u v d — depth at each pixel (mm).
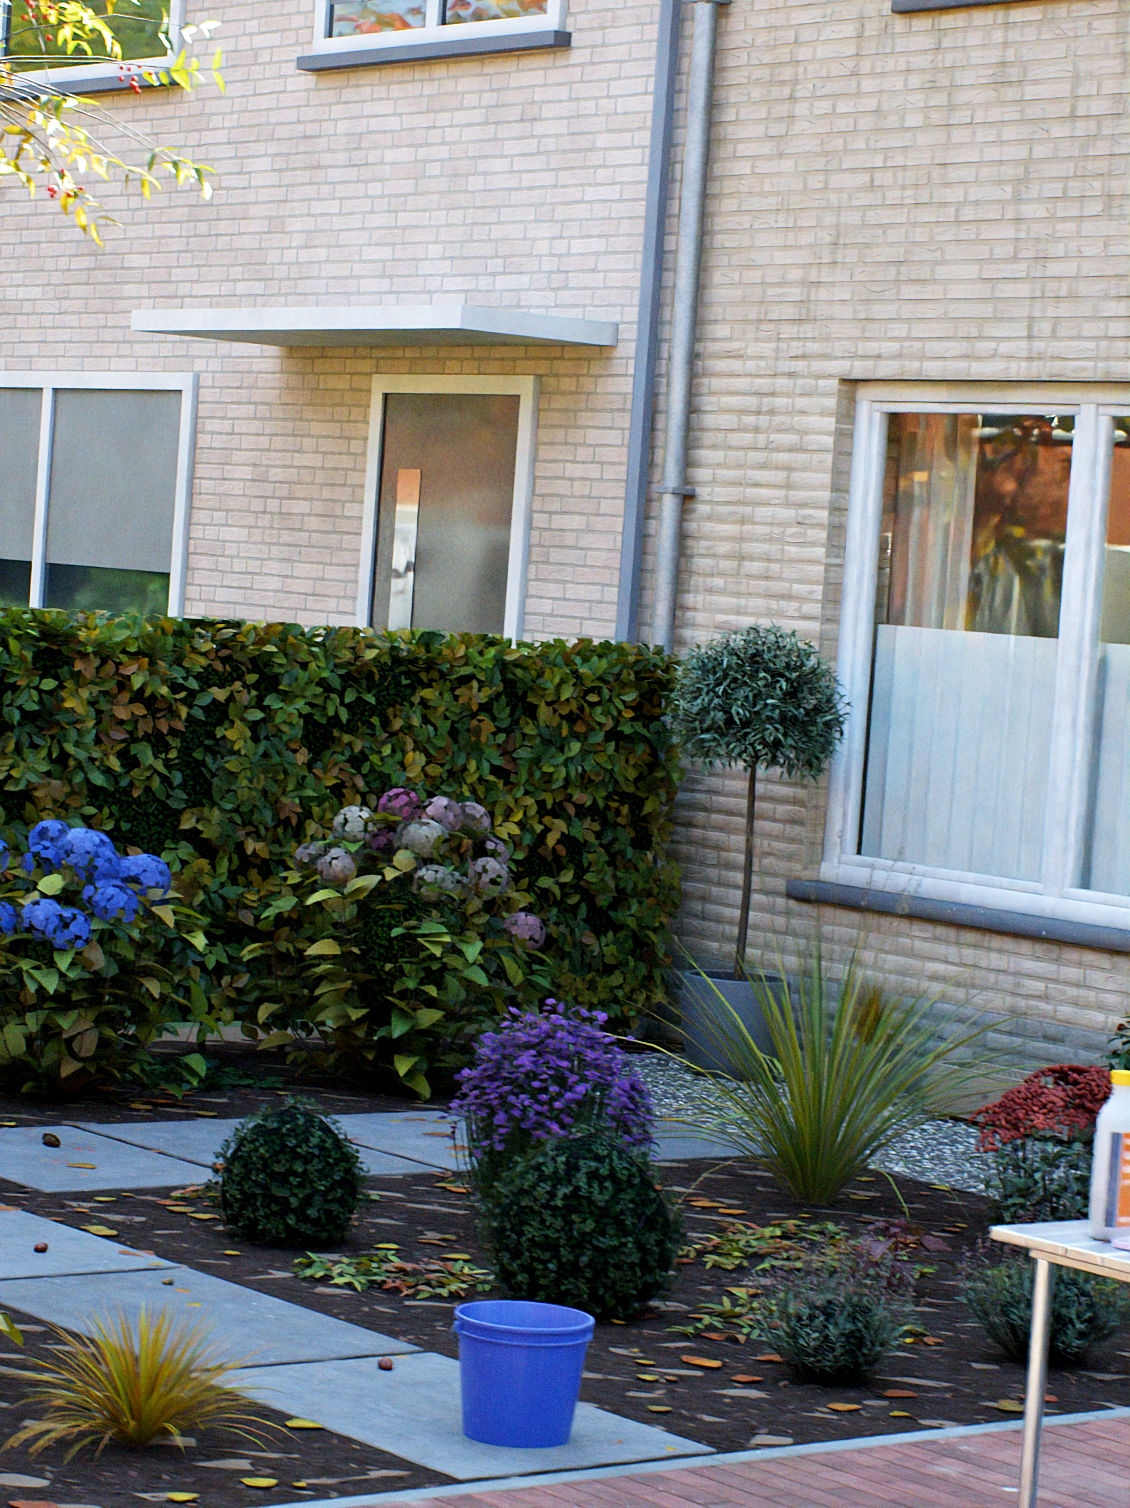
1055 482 14655
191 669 11960
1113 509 14806
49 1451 6867
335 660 12262
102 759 11783
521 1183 8418
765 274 13237
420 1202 9792
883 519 13110
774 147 13214
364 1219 9493
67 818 11694
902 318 12694
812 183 13058
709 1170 10649
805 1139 9931
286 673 12127
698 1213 9924
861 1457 7267
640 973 13095
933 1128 11778
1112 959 11881
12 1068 11028
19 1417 7124
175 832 11977
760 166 13268
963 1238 9815
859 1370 7870
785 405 13136
